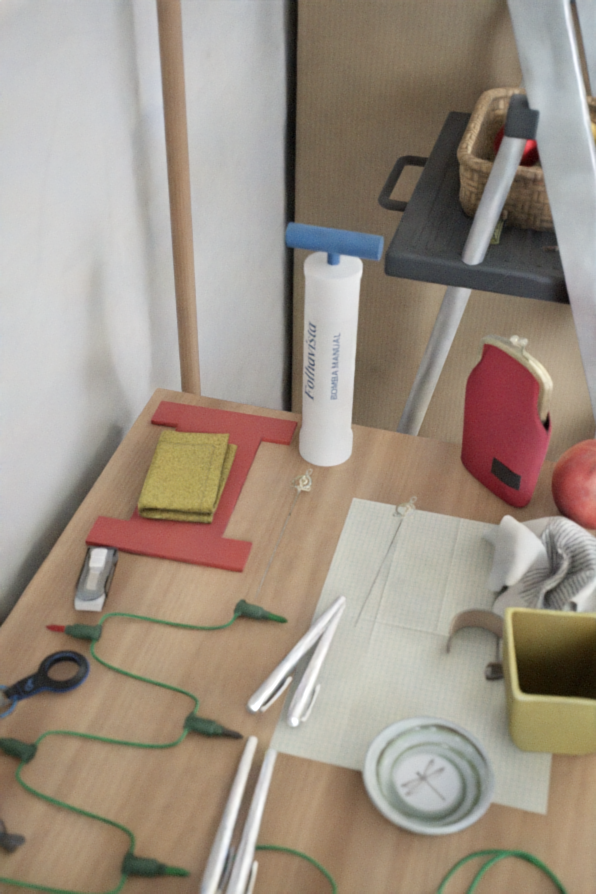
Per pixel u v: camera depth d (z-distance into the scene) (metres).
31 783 0.802
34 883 0.742
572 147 0.954
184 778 0.807
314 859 0.759
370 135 1.548
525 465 1.000
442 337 1.144
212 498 1.007
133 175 1.084
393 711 0.856
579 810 0.792
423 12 1.421
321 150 1.583
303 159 1.600
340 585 0.959
